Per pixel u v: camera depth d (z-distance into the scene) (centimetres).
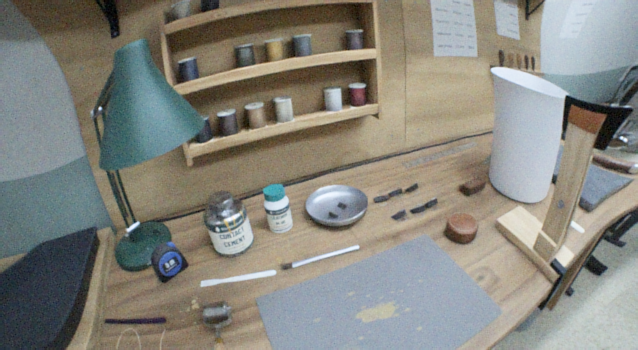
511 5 81.2
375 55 67.4
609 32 116.9
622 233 135.9
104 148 25.3
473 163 84.0
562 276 39.6
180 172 71.6
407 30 75.1
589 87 137.6
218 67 63.4
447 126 96.5
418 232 61.9
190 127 29.1
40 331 38.4
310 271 55.9
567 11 96.5
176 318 47.1
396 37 75.1
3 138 48.4
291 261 58.5
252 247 62.8
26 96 46.5
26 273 50.4
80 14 42.7
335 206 71.9
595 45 118.0
